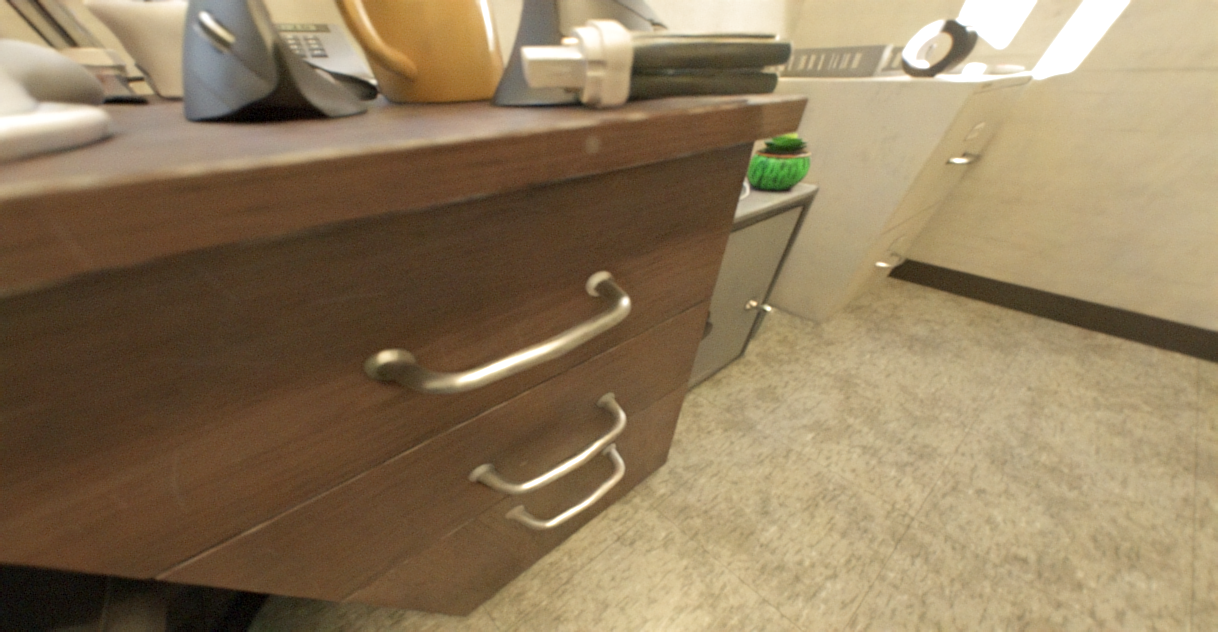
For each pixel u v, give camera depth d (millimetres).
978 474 703
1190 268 878
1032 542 603
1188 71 739
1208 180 794
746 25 991
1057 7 796
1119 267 954
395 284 153
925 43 717
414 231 144
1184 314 926
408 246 146
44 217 77
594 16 182
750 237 582
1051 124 893
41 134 100
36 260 80
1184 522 623
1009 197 1015
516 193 161
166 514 153
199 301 117
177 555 169
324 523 216
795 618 527
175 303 113
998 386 888
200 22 138
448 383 158
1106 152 863
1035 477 695
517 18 666
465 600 468
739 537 619
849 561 586
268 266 122
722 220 281
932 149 710
